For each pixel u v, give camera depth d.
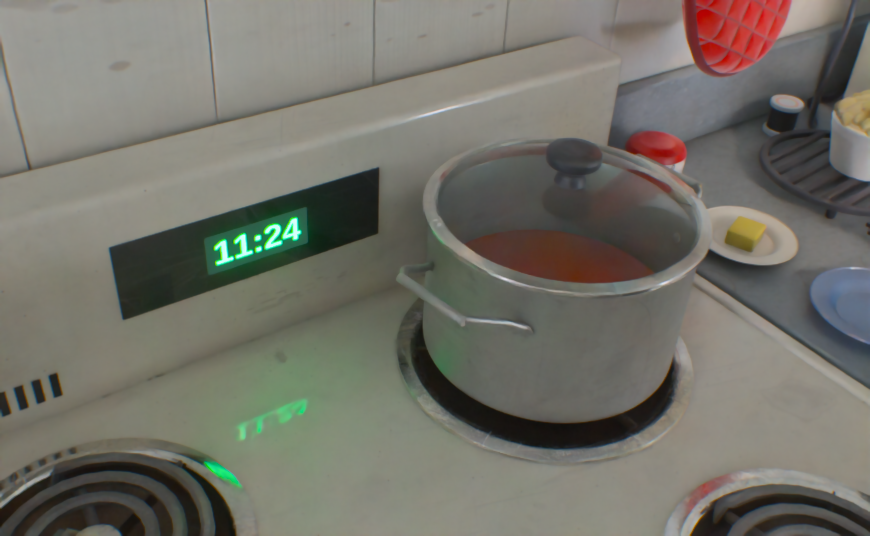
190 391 0.705
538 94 0.806
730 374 0.750
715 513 0.636
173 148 0.667
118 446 0.650
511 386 0.656
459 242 0.628
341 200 0.733
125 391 0.701
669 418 0.701
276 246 0.718
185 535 0.582
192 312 0.705
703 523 0.630
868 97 0.963
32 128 0.632
